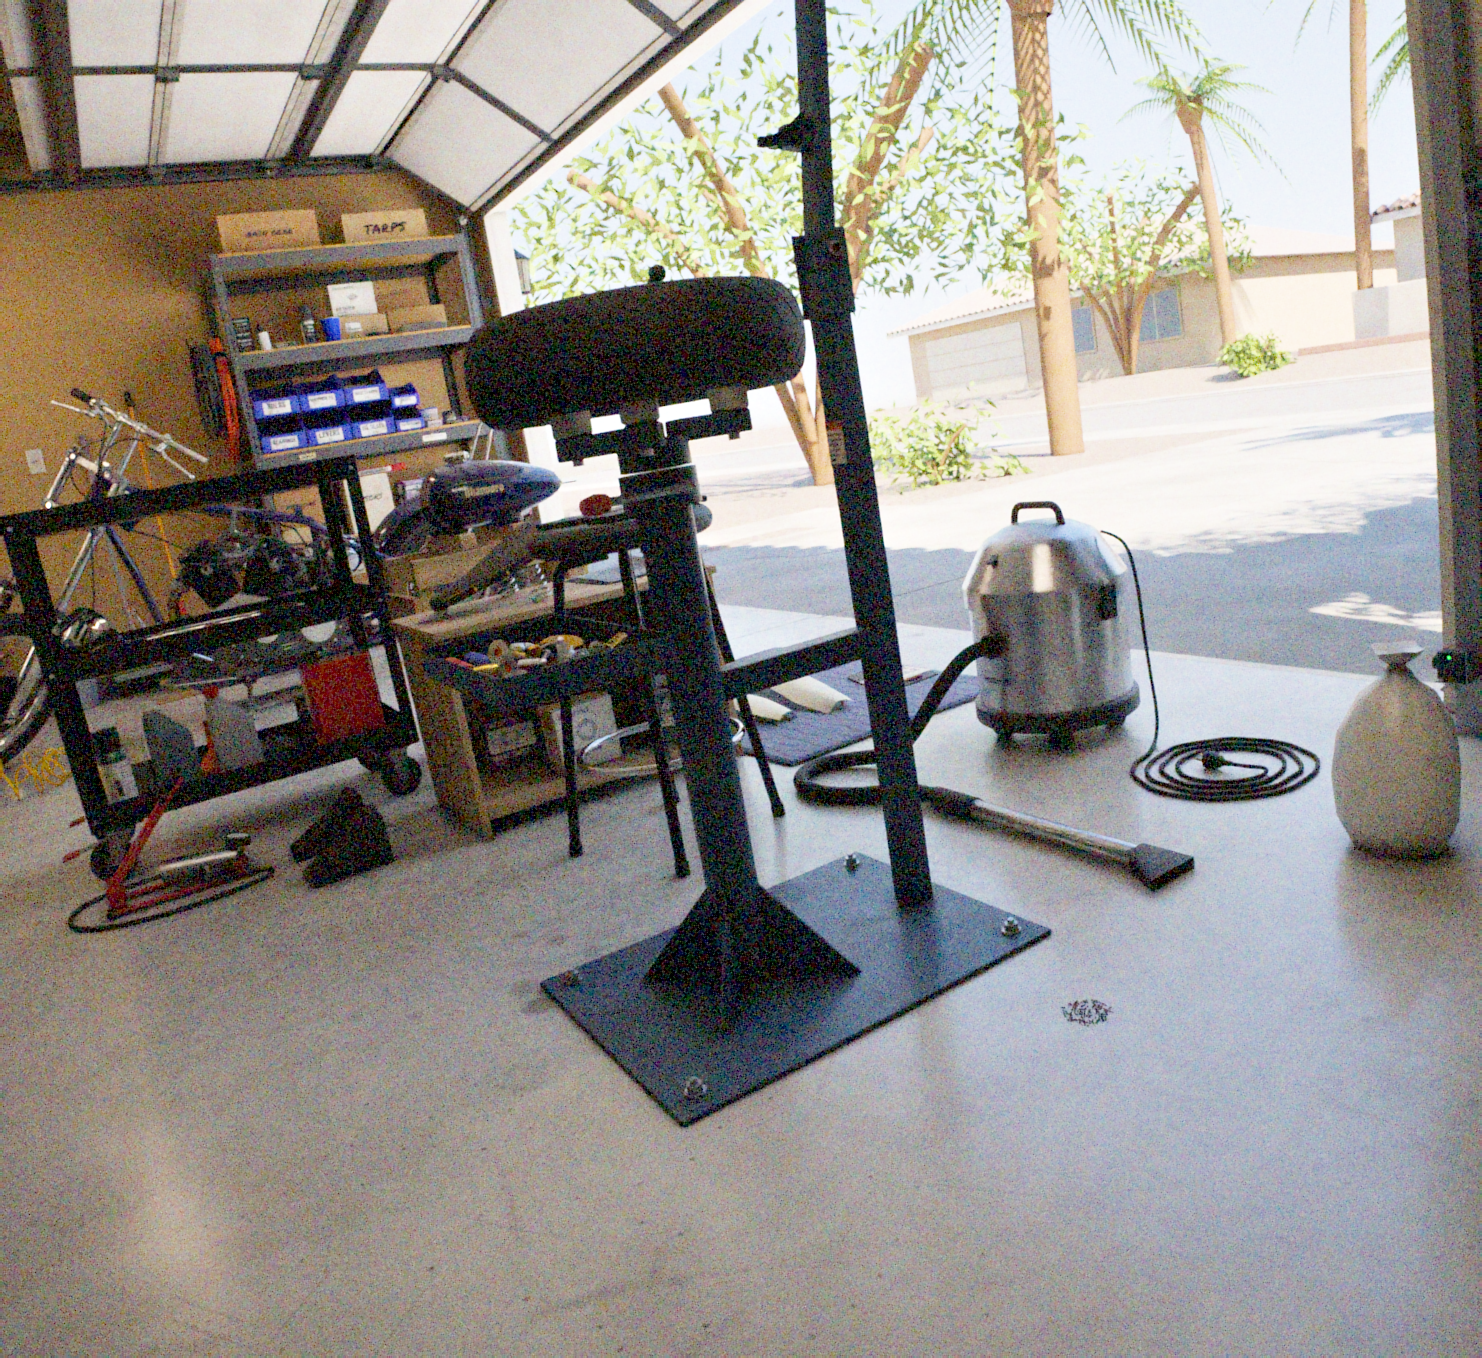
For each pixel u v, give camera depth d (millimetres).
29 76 3577
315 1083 1387
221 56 3784
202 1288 1023
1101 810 1869
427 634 2166
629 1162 1138
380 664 4757
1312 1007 1196
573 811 2050
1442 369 1878
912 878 1605
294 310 5529
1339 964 1270
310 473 2449
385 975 1680
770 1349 863
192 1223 1127
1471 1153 928
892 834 1608
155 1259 1075
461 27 3952
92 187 4717
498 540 3081
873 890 1695
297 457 5040
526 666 1282
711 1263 972
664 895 1826
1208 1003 1245
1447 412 1787
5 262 4805
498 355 1158
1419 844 1468
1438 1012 1139
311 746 2725
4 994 1810
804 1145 1122
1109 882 1598
